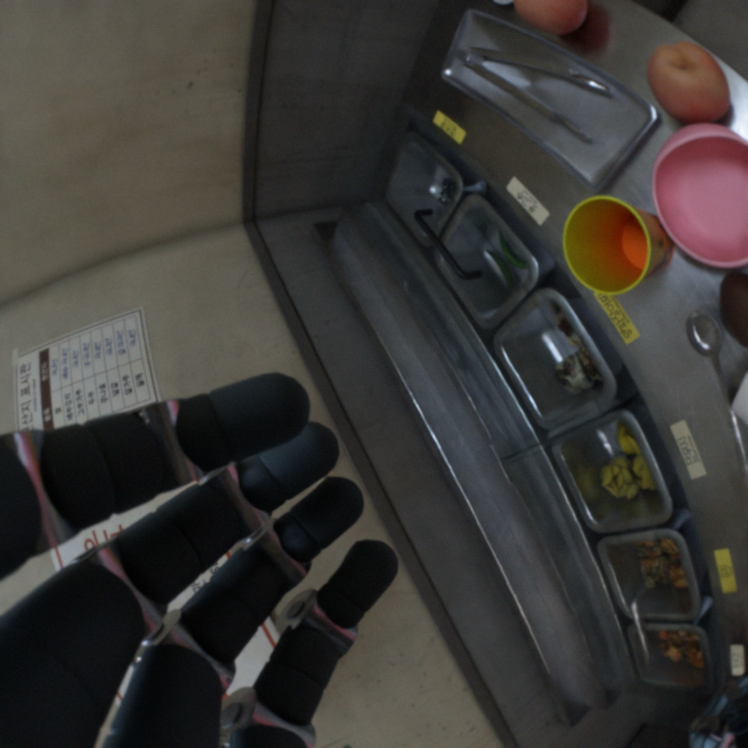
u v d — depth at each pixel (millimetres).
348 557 87
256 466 75
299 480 78
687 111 131
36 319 497
